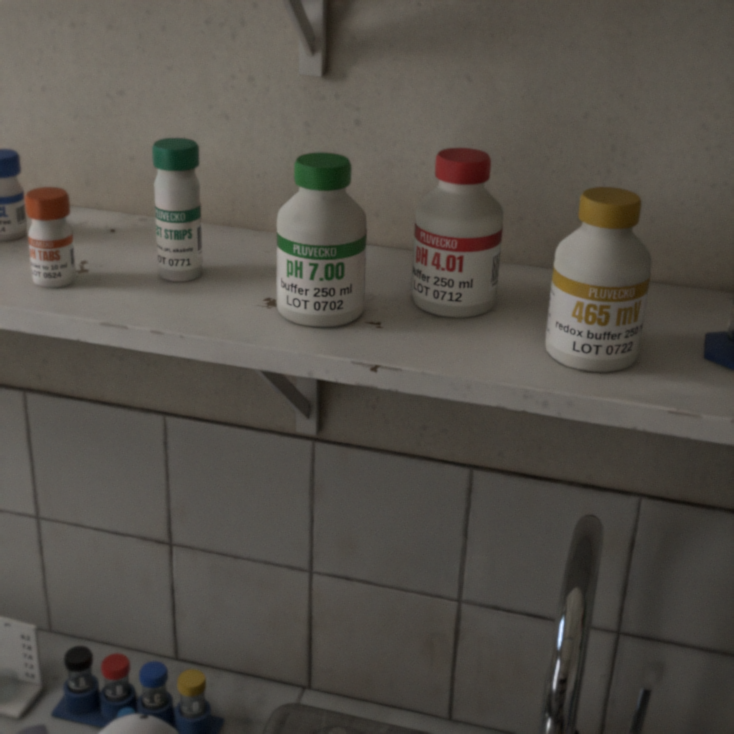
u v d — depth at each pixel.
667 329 0.871
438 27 0.916
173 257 0.908
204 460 1.146
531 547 1.088
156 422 1.143
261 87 0.976
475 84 0.927
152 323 0.850
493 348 0.832
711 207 0.919
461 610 1.140
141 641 1.273
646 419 0.768
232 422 1.127
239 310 0.875
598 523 0.903
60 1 0.991
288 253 0.833
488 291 0.873
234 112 0.992
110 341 0.856
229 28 0.962
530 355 0.824
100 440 1.171
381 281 0.935
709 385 0.792
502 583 1.114
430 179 0.970
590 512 1.055
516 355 0.823
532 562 1.095
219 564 1.197
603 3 0.876
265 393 1.103
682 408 0.762
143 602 1.248
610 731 1.154
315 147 0.986
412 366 0.802
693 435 0.764
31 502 1.230
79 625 1.288
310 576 1.172
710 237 0.929
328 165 0.816
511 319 0.878
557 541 1.078
